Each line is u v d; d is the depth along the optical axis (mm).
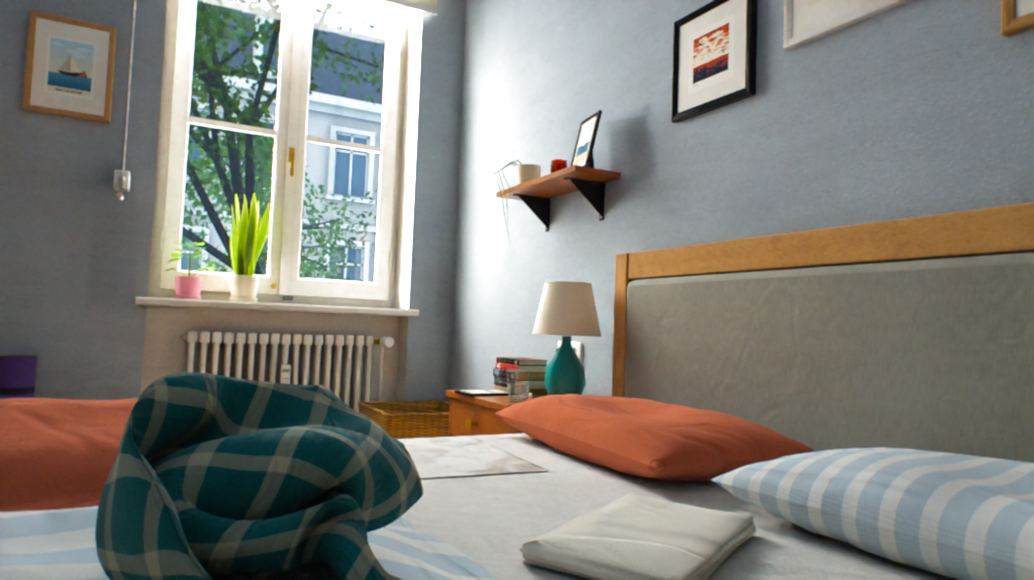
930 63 1377
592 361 2335
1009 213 1169
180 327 2945
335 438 447
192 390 448
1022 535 744
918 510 836
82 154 2697
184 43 3050
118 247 2743
